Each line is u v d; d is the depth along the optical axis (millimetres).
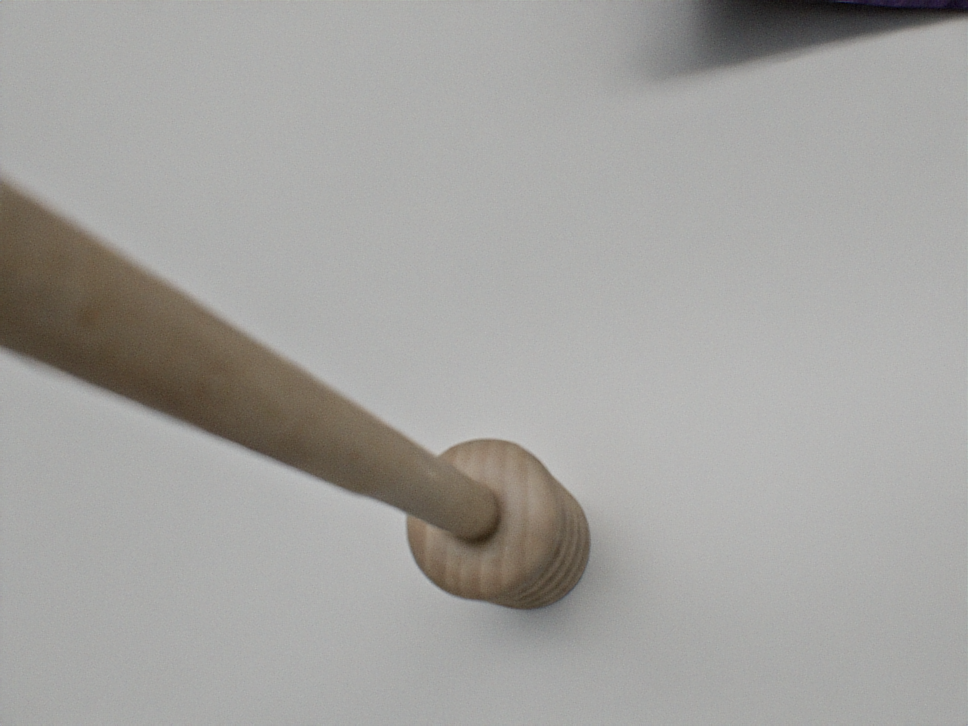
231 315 148
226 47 176
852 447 106
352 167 152
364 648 117
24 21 205
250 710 119
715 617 104
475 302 132
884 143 120
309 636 120
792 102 127
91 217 170
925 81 122
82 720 127
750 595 103
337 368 136
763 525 106
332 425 51
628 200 130
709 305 119
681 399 116
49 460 149
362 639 118
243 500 133
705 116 132
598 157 135
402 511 71
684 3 141
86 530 141
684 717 101
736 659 101
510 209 137
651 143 133
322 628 120
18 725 131
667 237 126
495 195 139
